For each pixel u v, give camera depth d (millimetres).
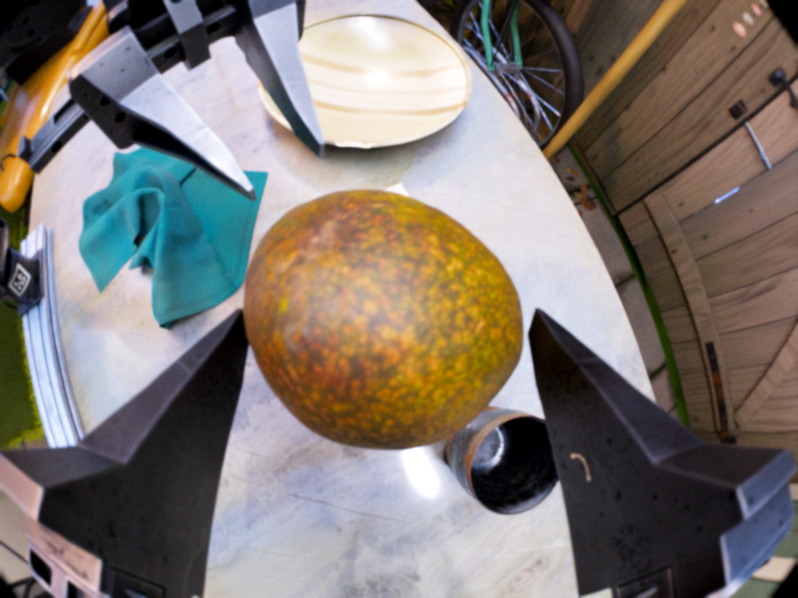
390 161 382
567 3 848
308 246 75
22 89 589
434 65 389
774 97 334
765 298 622
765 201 528
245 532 291
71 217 331
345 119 370
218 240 345
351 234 75
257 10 85
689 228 884
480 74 427
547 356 87
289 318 69
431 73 390
